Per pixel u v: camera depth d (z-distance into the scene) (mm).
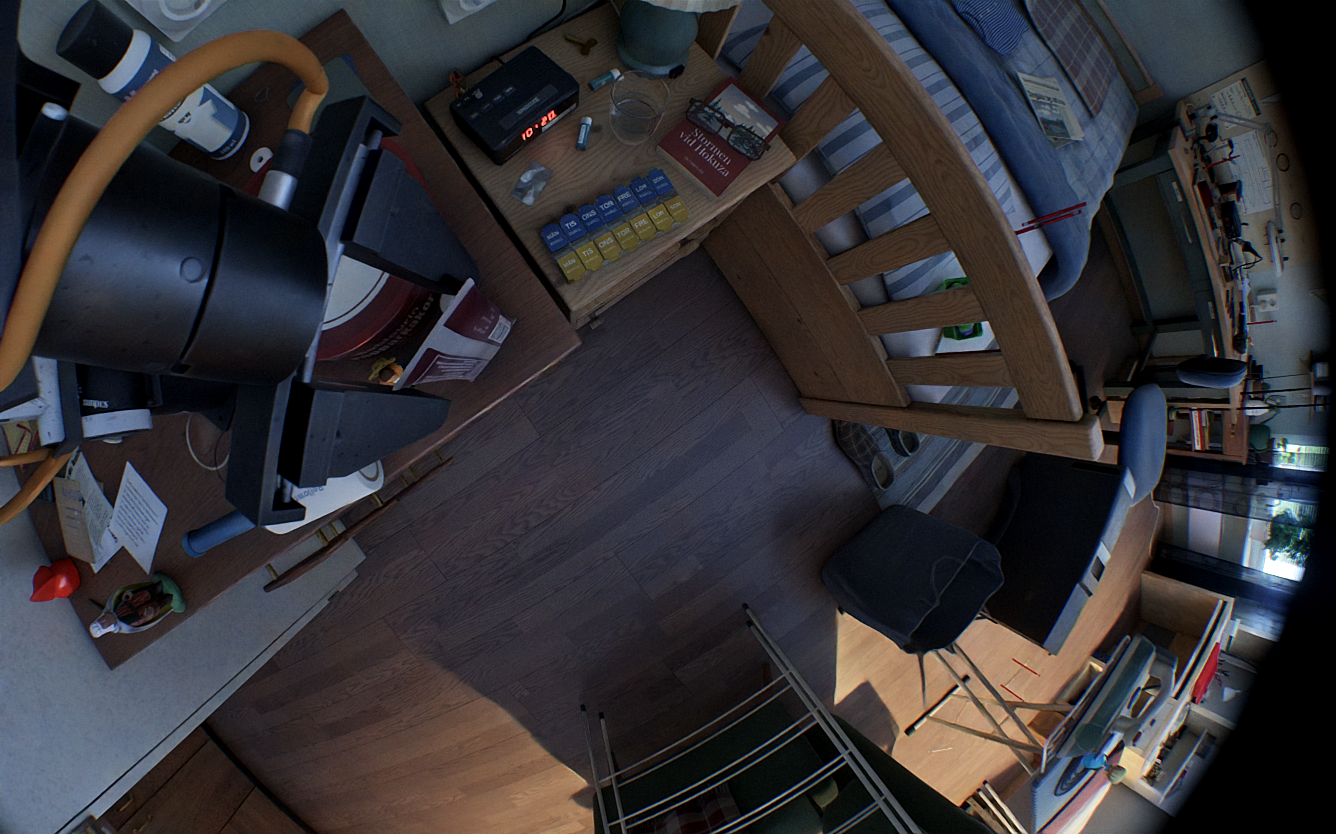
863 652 1169
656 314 1219
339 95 363
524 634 1179
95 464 348
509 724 1163
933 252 494
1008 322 416
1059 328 1217
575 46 614
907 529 1010
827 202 646
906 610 790
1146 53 582
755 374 1211
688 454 1202
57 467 183
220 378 109
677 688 1169
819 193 651
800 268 832
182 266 81
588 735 1028
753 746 849
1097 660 1060
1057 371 363
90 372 204
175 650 479
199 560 345
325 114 142
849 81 445
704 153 585
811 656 1170
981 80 645
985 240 395
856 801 530
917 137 407
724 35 590
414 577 1186
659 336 1216
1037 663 1146
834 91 484
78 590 340
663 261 943
